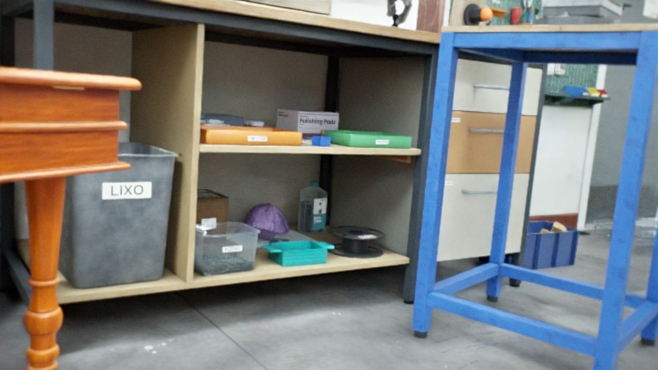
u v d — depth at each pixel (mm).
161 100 1814
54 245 896
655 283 1904
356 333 1841
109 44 2091
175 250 1740
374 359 1669
